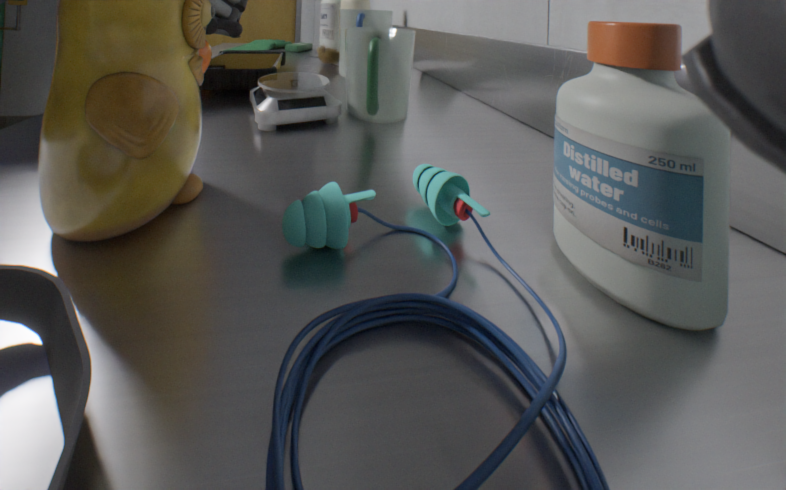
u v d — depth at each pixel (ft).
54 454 0.255
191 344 0.342
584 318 0.389
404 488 0.243
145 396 0.295
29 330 0.350
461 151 0.861
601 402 0.303
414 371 0.324
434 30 1.911
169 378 0.310
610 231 0.412
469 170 0.755
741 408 0.303
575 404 0.301
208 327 0.361
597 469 0.238
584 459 0.241
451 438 0.273
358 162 0.775
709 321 0.367
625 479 0.253
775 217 0.524
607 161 0.418
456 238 0.521
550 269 0.463
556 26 1.068
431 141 0.922
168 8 0.515
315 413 0.287
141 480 0.242
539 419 0.289
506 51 1.227
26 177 0.654
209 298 0.397
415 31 2.220
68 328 0.303
